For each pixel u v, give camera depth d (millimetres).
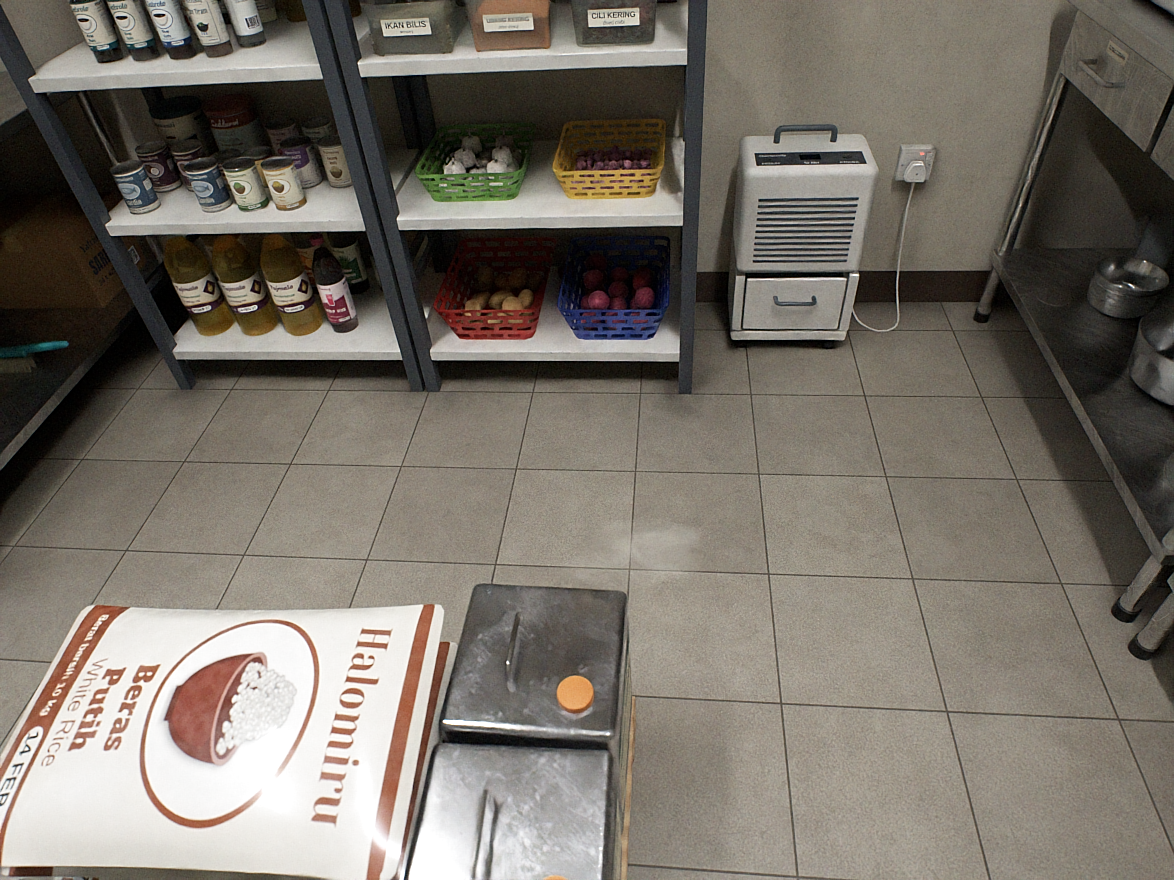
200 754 888
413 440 2030
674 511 1793
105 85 1644
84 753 906
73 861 858
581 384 2155
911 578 1615
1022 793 1287
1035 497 1752
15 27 2010
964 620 1534
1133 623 1503
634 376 2165
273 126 2008
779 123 2009
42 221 2142
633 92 1989
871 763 1341
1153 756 1315
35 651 1622
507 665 998
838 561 1659
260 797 861
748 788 1324
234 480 1964
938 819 1266
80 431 2149
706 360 2197
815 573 1641
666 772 1354
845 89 1935
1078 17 1658
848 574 1633
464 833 880
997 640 1497
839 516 1750
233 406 2185
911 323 2263
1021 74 1870
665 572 1668
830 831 1265
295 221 1836
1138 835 1226
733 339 2178
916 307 2319
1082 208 2088
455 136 2012
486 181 1791
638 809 1311
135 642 1015
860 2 1797
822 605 1582
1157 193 2039
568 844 864
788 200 1870
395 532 1801
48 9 1972
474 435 2029
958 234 2175
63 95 1930
